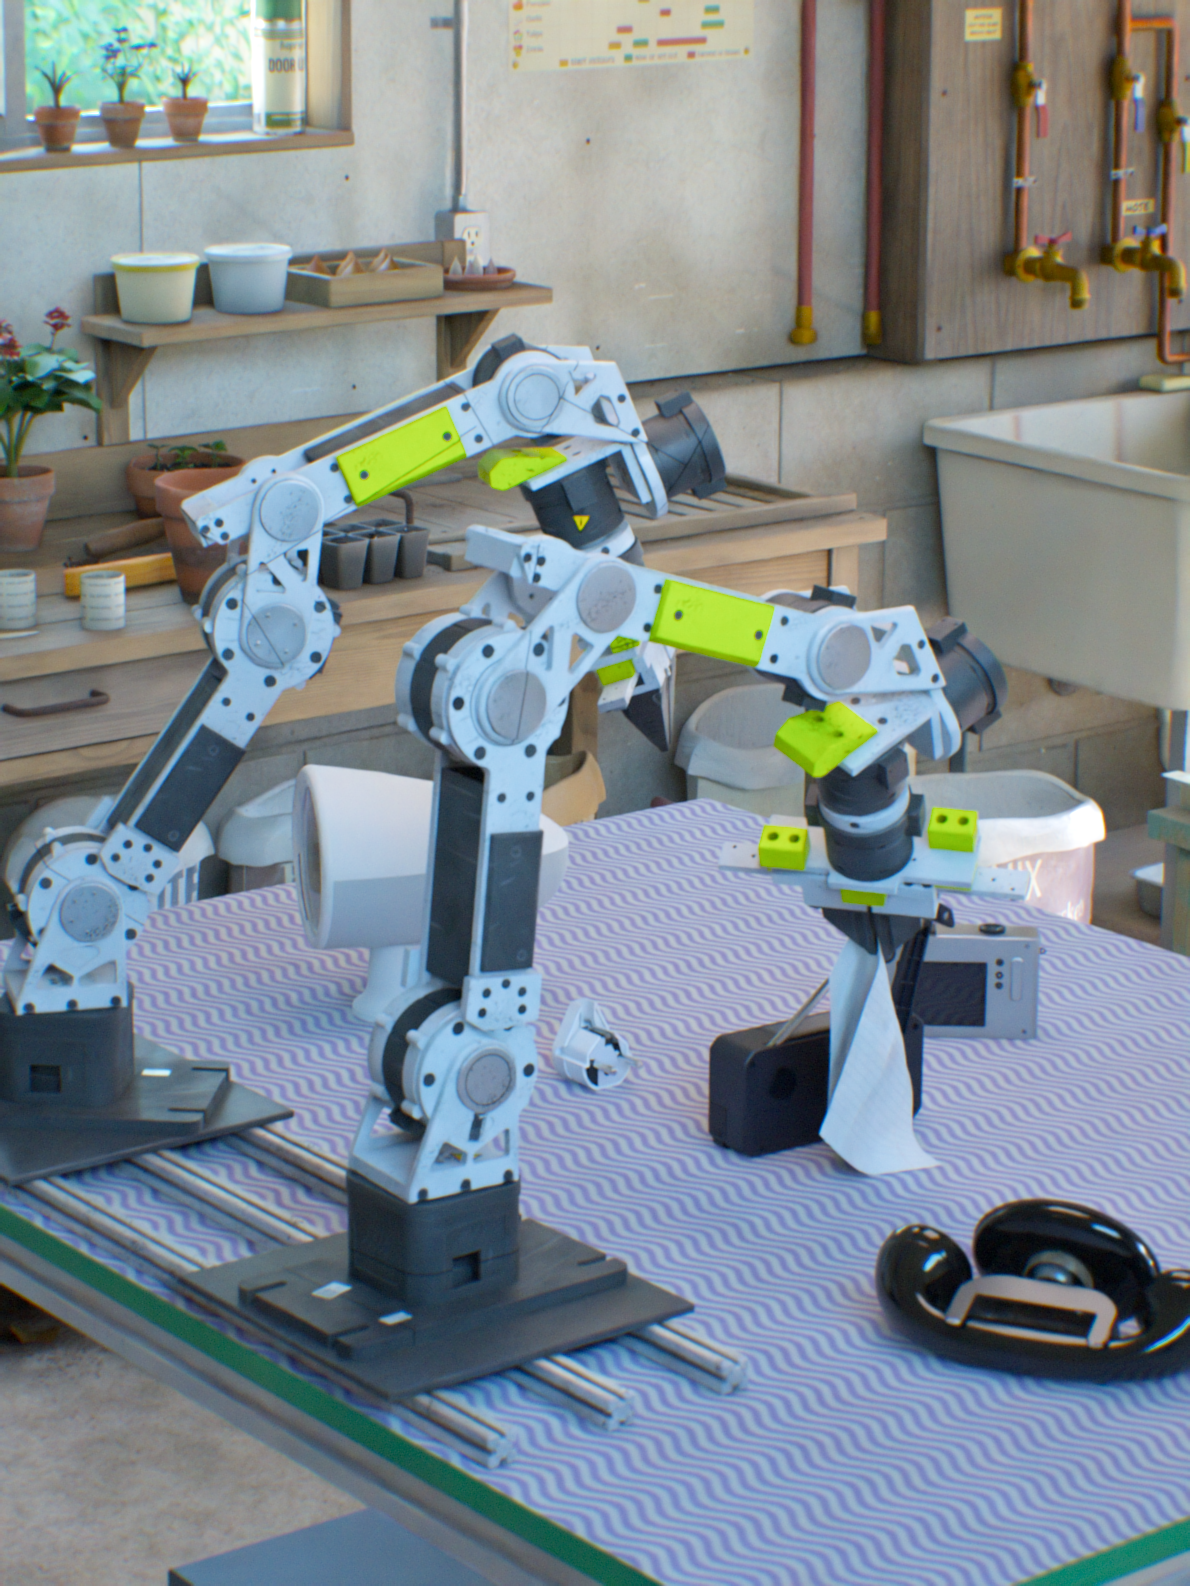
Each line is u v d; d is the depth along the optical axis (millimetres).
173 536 4480
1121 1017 3063
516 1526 2237
